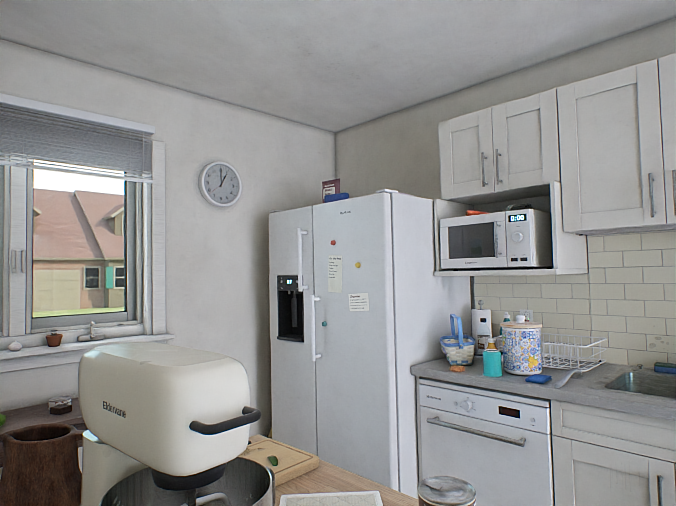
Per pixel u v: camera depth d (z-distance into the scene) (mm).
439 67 2401
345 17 1913
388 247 2105
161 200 2487
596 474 1635
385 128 3123
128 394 540
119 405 555
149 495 620
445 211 2407
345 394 2258
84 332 2244
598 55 2184
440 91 2721
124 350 643
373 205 2146
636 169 1788
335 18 1919
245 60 2275
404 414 2130
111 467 616
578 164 1939
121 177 2302
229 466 654
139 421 521
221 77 2463
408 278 2202
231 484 652
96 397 602
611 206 1848
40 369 2070
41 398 2067
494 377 1905
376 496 898
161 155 2499
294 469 1002
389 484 2052
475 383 1925
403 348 2148
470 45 2174
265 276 2968
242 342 2823
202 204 2676
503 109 2174
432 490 696
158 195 2477
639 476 1541
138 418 522
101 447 618
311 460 1043
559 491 1716
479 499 1934
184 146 2614
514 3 1839
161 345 683
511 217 2050
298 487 959
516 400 1828
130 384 539
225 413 523
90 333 2263
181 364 531
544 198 2338
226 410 524
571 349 2065
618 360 2097
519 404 1814
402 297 2161
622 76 1821
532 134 2081
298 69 2388
